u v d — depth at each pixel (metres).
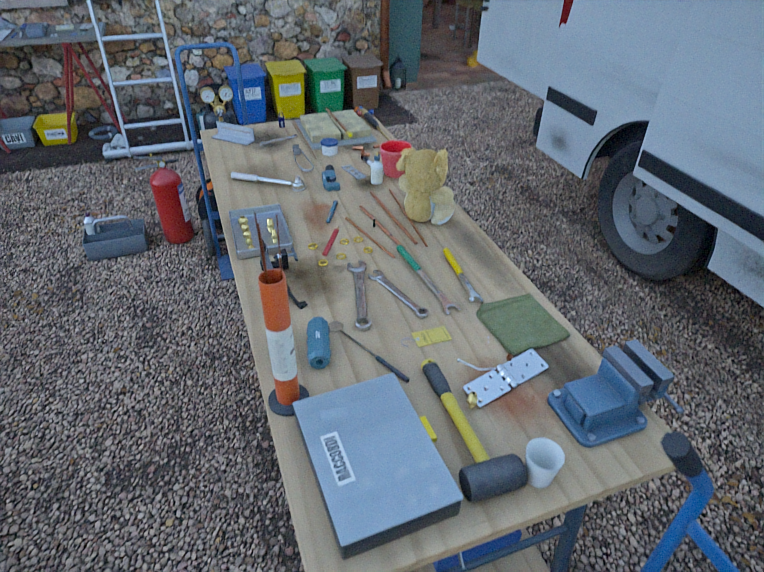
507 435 0.986
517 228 3.181
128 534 1.689
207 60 4.378
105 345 2.355
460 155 3.978
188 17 4.148
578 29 2.793
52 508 1.754
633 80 2.509
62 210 3.247
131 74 4.246
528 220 3.264
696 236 2.386
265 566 1.620
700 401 2.154
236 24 4.296
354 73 4.455
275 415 1.013
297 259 1.359
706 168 2.120
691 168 2.185
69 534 1.685
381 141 2.042
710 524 1.741
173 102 4.471
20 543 1.657
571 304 2.620
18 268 2.777
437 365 1.091
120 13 3.992
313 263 1.405
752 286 2.149
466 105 4.852
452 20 7.544
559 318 1.247
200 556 1.640
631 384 0.954
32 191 3.448
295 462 0.934
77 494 1.791
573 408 0.991
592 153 2.864
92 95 4.219
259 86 4.236
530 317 1.233
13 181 3.536
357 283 1.326
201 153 3.936
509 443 0.972
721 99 2.010
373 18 4.632
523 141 4.217
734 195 2.031
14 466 1.867
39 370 2.229
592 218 3.264
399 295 1.293
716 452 1.965
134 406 2.096
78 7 3.872
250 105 4.302
